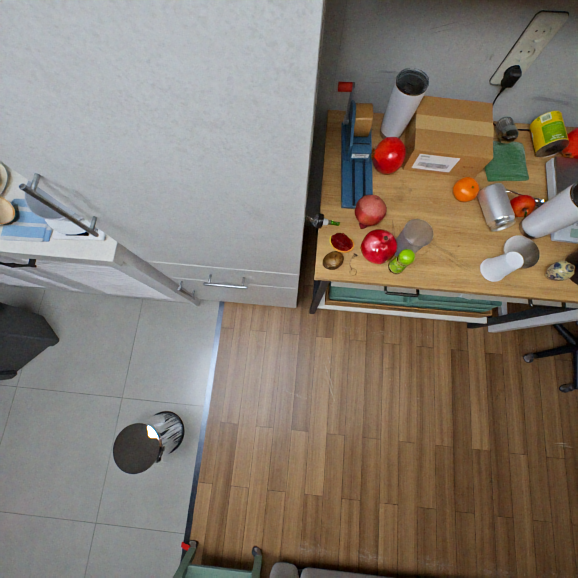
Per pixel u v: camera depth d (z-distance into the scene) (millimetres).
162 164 470
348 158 879
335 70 844
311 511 1445
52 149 460
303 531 1427
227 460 1501
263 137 392
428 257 838
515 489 1457
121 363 1615
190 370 1603
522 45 727
